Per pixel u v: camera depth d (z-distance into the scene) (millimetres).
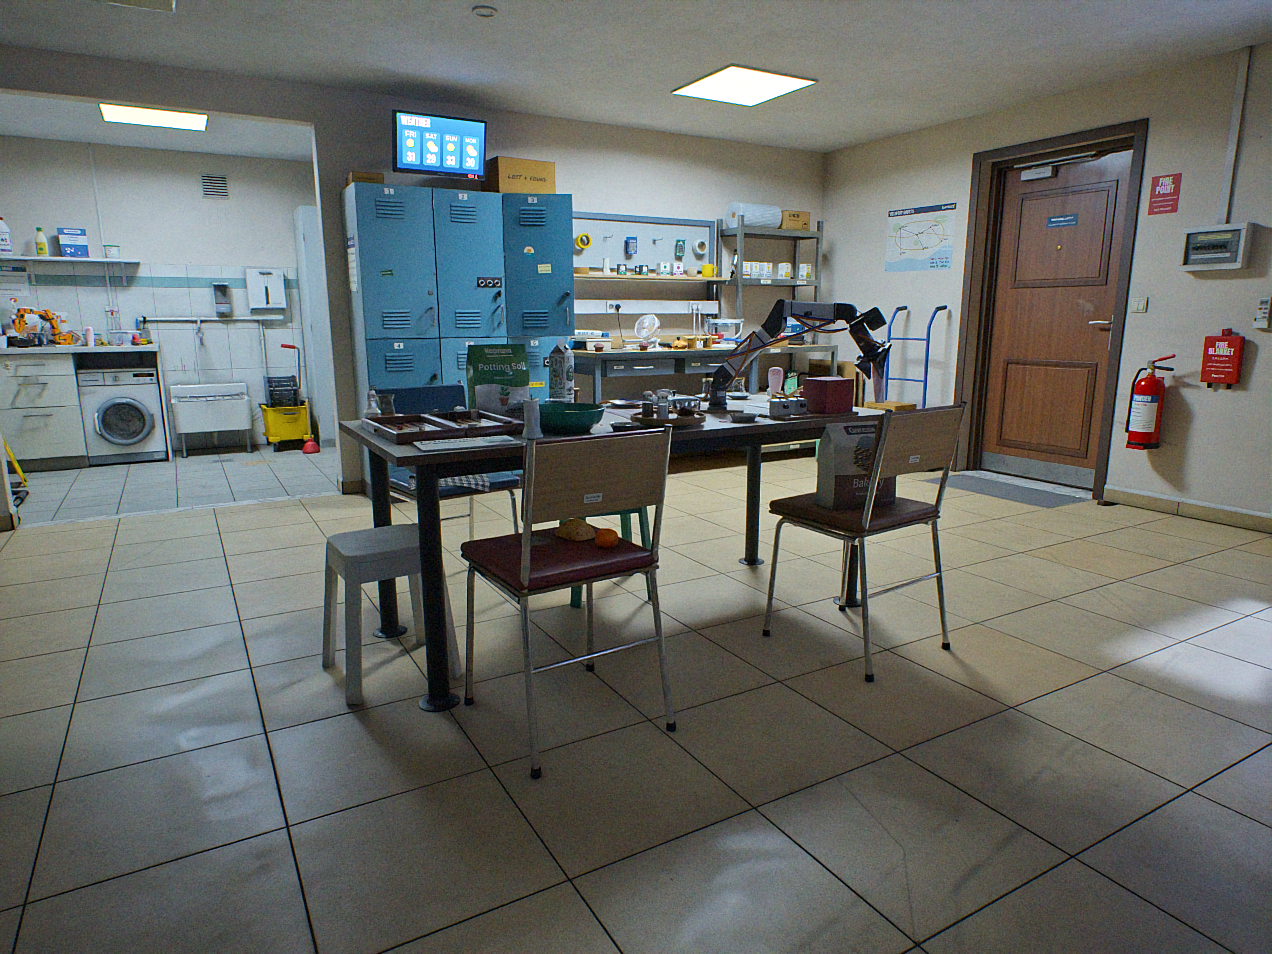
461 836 1683
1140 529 4079
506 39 3740
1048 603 3034
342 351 4795
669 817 1745
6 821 1738
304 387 6957
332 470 5702
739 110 5044
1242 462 4071
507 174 4734
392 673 2454
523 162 4775
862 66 4160
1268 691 2321
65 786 1867
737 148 5949
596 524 4204
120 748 2031
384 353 4474
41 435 5602
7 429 5500
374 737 2081
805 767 1937
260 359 6744
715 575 3372
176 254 6317
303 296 6635
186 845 1657
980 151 5171
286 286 6746
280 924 1441
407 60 4043
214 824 1725
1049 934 1413
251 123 5349
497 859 1612
